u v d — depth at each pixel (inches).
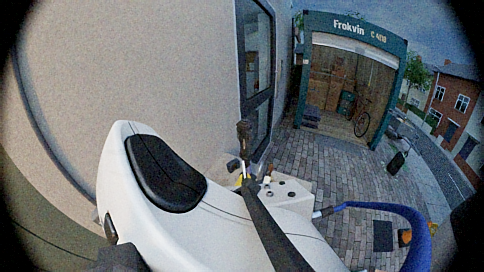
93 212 4.53
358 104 99.05
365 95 81.52
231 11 16.85
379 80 52.40
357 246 18.22
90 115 5.23
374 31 23.30
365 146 66.55
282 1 41.10
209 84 19.80
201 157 23.01
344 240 23.44
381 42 24.03
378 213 24.45
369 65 65.49
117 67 6.56
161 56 10.68
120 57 6.38
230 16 17.34
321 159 64.52
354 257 14.97
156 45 9.43
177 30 10.70
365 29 27.14
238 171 25.11
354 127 92.92
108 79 6.13
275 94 63.93
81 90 3.66
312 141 80.63
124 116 9.01
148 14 6.29
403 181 27.44
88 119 5.08
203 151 23.16
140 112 10.74
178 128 16.59
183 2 8.73
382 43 23.86
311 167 60.40
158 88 12.00
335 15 34.26
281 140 84.32
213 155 26.58
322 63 125.76
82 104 4.13
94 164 6.00
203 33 14.42
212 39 16.49
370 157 56.66
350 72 107.55
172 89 13.87
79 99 3.69
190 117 18.19
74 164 3.57
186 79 15.34
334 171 54.94
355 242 20.19
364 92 83.54
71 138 3.33
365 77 78.30
